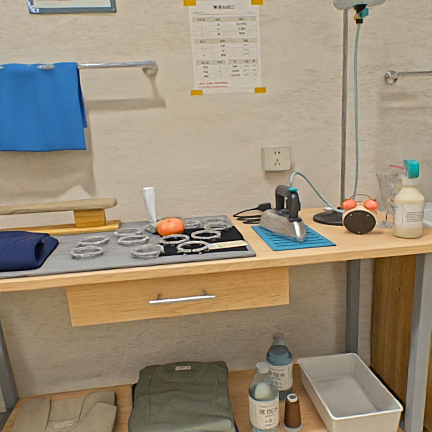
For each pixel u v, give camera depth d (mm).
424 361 1077
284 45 1272
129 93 1249
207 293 940
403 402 1530
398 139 1405
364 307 1568
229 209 1390
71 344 1445
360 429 1140
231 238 1025
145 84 1248
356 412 1255
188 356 1521
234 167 1354
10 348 1418
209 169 1344
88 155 1281
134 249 930
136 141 1289
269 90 1302
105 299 911
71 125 1176
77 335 1439
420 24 1311
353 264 1416
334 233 1067
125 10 1187
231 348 1537
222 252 917
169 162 1321
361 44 1303
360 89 1341
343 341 1596
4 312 1381
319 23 1269
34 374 1457
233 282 942
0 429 1288
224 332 1515
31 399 1403
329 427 1167
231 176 1361
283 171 1380
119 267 869
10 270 862
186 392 1244
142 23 1202
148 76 1243
